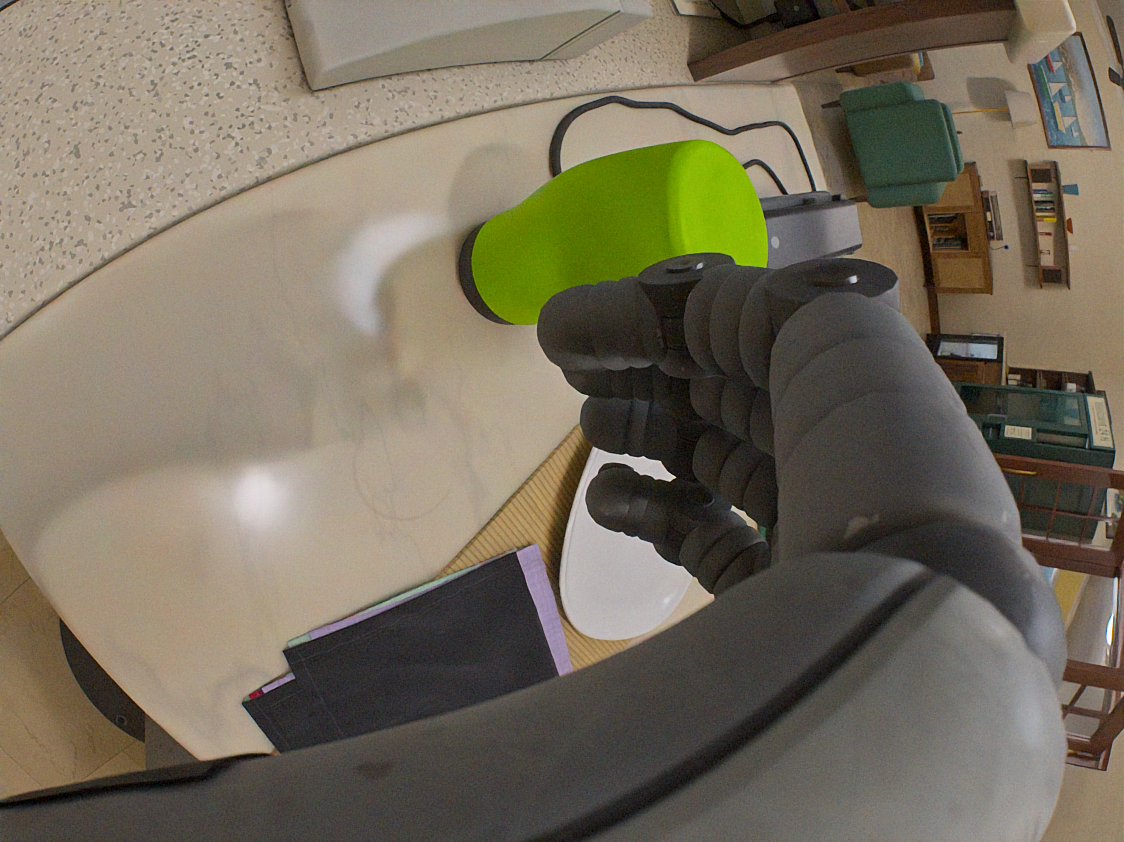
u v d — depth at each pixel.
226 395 0.182
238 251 0.178
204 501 0.179
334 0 0.154
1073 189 2.423
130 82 0.128
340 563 0.220
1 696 0.441
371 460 0.227
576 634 0.315
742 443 0.084
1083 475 1.780
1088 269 2.732
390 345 0.228
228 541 0.186
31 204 0.111
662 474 0.343
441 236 0.237
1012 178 3.005
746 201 0.164
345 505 0.220
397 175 0.218
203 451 0.178
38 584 0.126
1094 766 0.918
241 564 0.190
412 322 0.233
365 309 0.218
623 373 0.081
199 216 0.166
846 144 2.558
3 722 0.429
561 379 0.293
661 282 0.057
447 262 0.241
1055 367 3.473
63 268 0.128
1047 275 3.047
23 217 0.110
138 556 0.159
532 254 0.194
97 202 0.133
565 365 0.068
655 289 0.057
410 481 0.240
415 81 0.215
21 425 0.122
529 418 0.281
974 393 2.925
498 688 0.263
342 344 0.213
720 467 0.087
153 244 0.154
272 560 0.199
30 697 0.494
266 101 0.172
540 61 0.260
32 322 0.122
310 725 0.202
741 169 0.160
